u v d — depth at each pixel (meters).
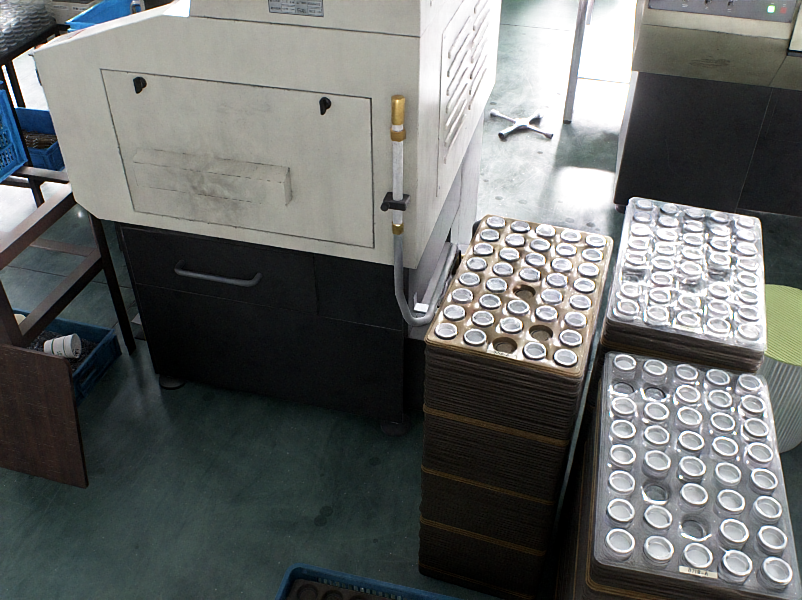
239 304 2.085
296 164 1.727
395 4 1.449
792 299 2.146
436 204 1.944
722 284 1.507
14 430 2.052
